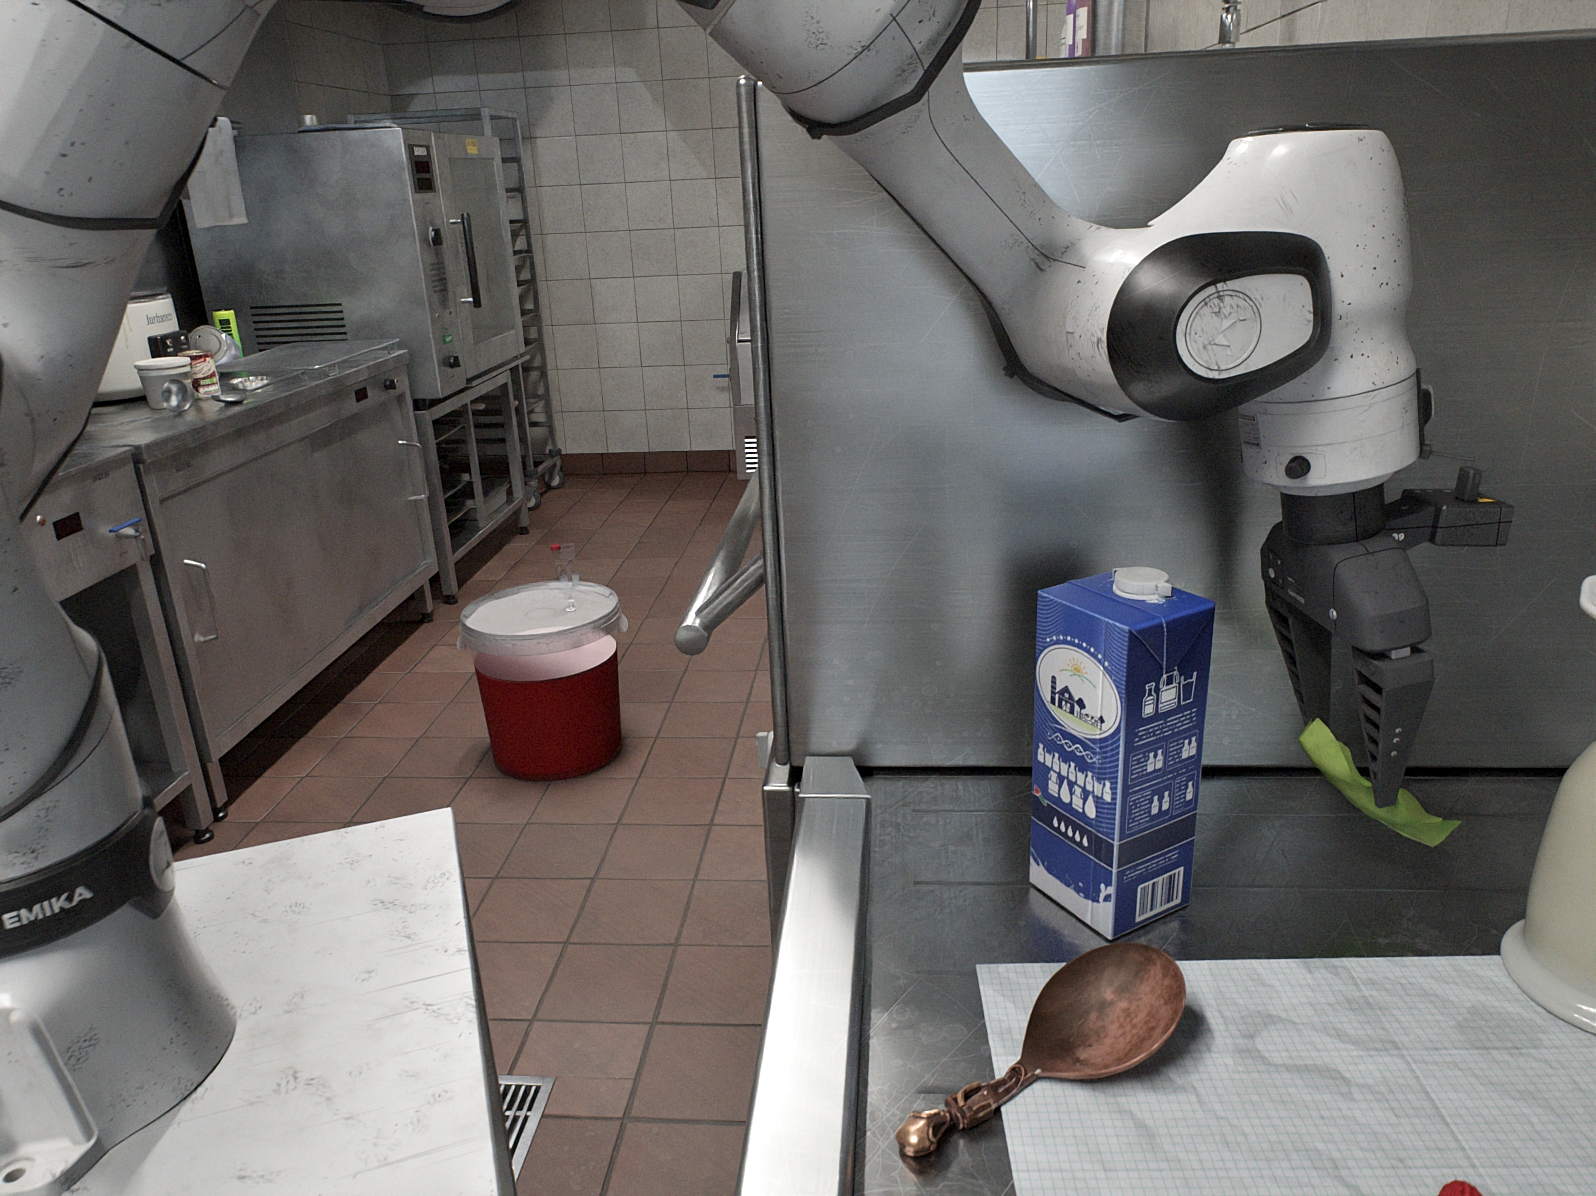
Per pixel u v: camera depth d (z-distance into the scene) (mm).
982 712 862
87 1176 522
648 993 1971
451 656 3450
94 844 526
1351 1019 612
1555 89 689
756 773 2684
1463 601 802
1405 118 702
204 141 496
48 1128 525
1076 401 638
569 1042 1866
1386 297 562
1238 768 870
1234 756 857
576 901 2234
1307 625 701
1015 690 854
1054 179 730
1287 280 535
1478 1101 555
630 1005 1944
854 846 760
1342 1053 589
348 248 3491
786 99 519
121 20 416
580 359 5367
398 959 660
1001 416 785
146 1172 522
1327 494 608
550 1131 1691
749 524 1147
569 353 5361
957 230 621
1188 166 721
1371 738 643
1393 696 602
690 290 5215
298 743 2940
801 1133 534
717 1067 1799
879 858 777
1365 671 615
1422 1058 583
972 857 774
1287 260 533
